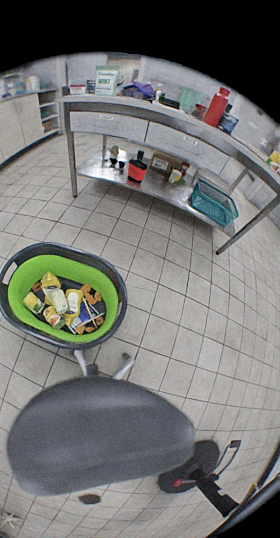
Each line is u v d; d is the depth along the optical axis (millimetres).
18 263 670
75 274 801
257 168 319
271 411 705
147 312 874
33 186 1119
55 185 1124
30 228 983
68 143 616
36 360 776
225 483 525
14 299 689
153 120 374
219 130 281
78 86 252
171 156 819
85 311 825
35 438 206
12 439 190
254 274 1030
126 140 1555
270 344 868
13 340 792
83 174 850
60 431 228
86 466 204
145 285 915
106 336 564
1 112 581
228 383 783
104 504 524
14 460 168
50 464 187
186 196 858
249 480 482
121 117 394
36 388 737
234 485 497
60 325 770
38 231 977
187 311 890
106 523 446
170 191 854
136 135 475
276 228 1389
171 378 787
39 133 1239
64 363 782
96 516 476
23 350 783
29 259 702
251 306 940
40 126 1149
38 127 1139
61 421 241
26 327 563
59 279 836
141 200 1114
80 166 881
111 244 974
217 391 769
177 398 758
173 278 940
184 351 829
